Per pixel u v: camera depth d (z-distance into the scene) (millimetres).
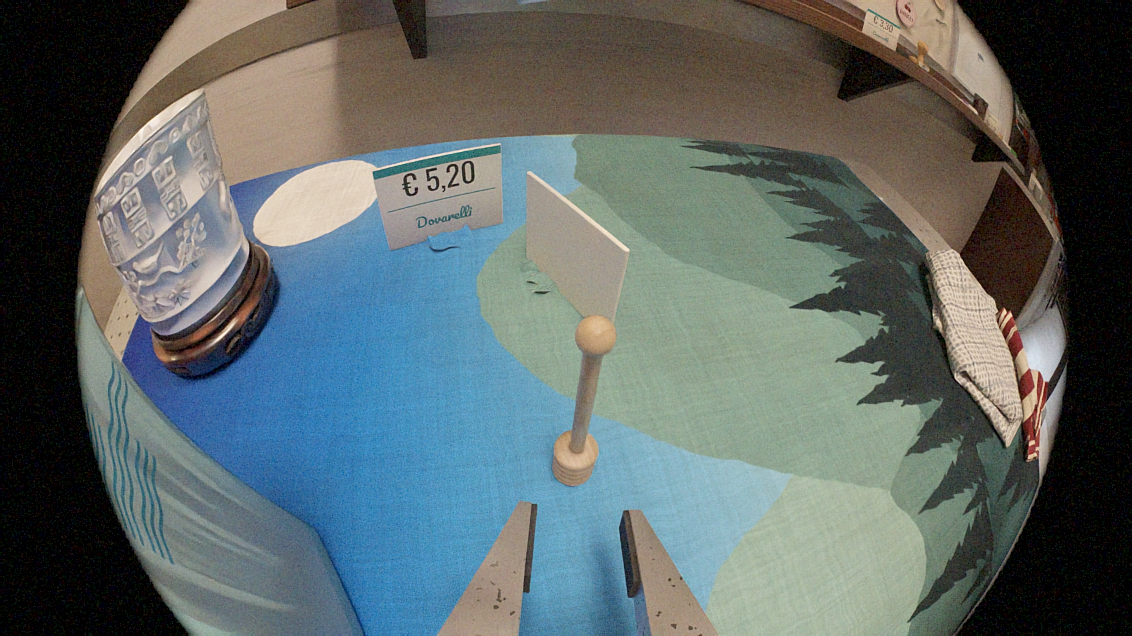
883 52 477
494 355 243
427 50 628
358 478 182
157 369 197
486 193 303
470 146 421
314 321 246
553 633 142
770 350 261
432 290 273
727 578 161
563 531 176
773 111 845
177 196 138
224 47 445
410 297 267
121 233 108
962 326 265
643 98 791
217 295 193
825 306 297
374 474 185
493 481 191
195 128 137
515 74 707
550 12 620
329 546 154
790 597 150
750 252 334
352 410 208
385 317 254
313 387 214
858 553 163
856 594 146
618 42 687
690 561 167
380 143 749
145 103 392
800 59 734
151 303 150
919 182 1078
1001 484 173
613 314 237
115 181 86
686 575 162
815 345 267
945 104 803
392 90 671
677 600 92
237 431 184
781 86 792
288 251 294
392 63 628
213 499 79
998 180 1081
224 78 503
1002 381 219
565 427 215
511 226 329
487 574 96
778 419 225
